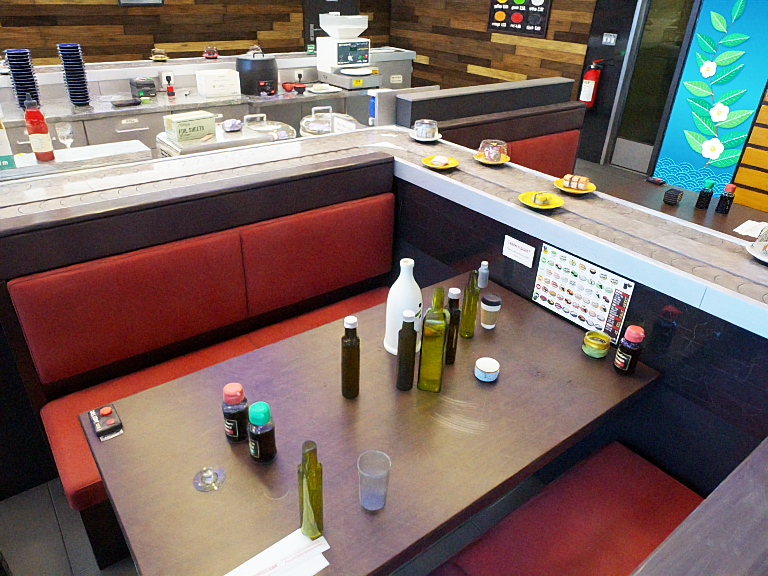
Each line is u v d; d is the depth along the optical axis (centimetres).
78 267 170.1
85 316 176.1
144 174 205.0
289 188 206.5
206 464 125.9
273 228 206.0
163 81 428.3
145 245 182.1
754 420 144.4
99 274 173.7
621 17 541.7
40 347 172.0
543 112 323.5
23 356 172.3
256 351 163.9
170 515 113.9
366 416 141.3
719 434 153.4
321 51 484.7
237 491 119.7
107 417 135.2
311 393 148.3
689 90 423.1
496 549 140.7
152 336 193.5
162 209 180.5
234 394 125.5
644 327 162.6
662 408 165.5
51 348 173.8
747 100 394.3
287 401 145.3
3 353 181.4
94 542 174.2
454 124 284.5
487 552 140.0
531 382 155.3
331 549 108.3
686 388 157.3
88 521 169.5
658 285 153.3
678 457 165.7
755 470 86.2
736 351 143.2
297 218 211.4
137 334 189.6
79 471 158.5
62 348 175.8
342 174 218.6
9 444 195.4
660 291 153.3
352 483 122.5
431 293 197.3
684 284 147.3
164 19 631.0
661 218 183.8
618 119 579.6
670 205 284.3
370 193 231.5
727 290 140.6
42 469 207.1
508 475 125.9
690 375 155.2
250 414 120.8
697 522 77.5
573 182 200.3
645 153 566.5
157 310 190.4
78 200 181.4
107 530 175.3
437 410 144.1
